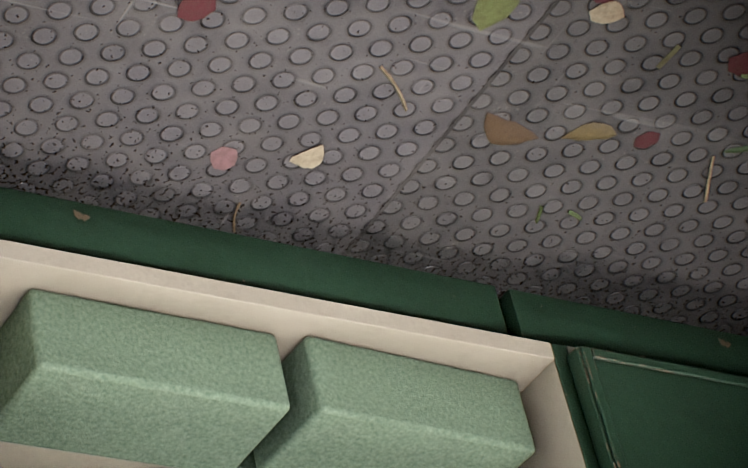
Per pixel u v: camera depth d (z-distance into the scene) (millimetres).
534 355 1863
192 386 1680
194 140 1735
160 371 1672
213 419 1713
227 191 1796
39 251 1647
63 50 1624
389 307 1885
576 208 1900
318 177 1802
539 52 1720
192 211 1810
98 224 1769
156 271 1696
